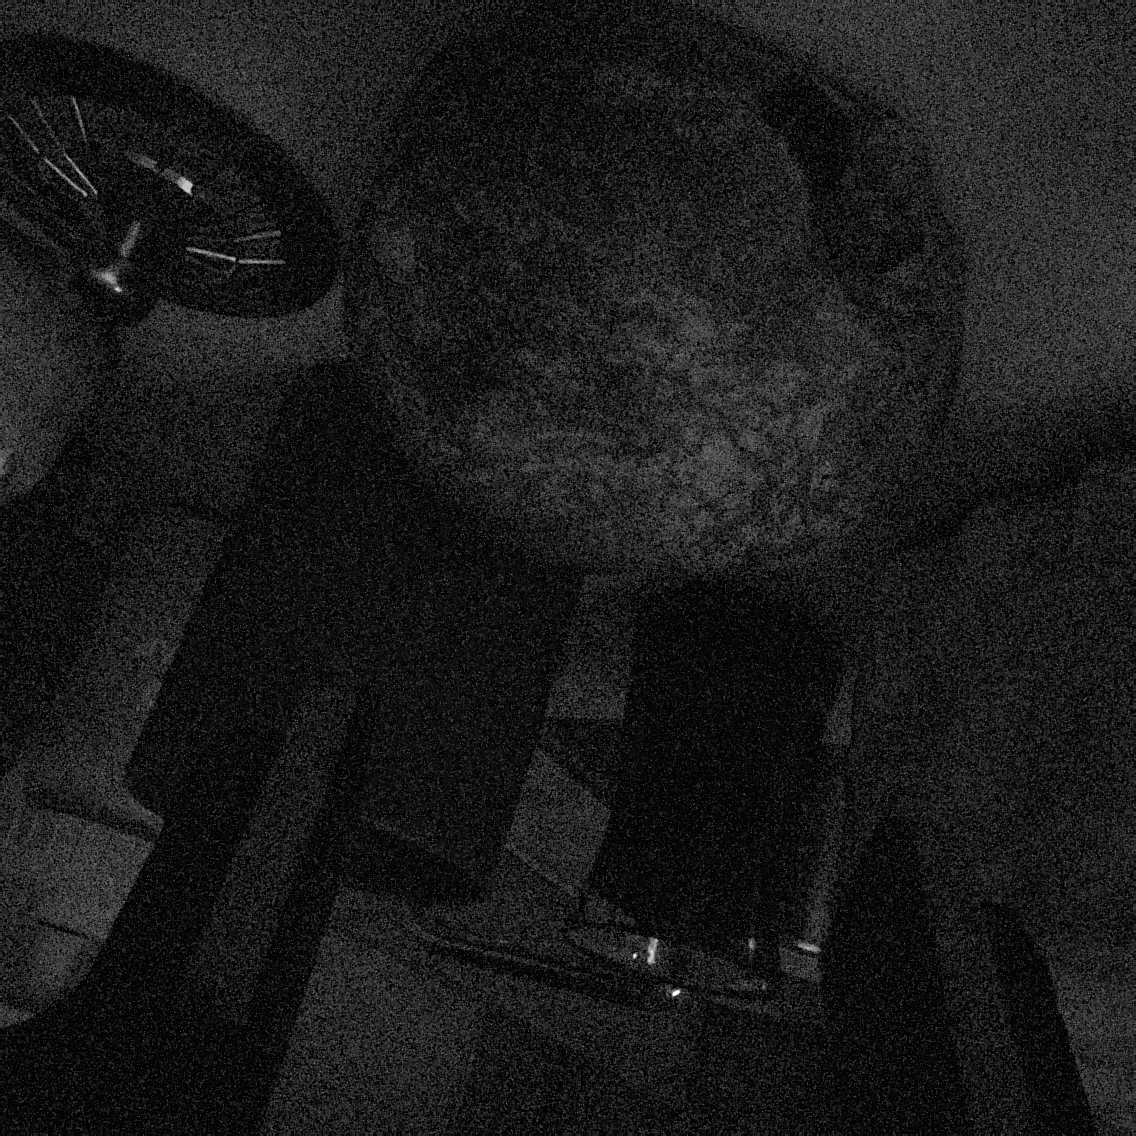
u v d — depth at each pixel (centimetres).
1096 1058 24.3
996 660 26.3
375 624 28.0
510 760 29.5
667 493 20.2
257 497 30.6
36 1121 8.8
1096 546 25.3
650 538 20.9
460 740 28.2
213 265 28.0
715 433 19.6
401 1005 79.7
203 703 27.9
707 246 18.6
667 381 19.2
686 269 18.6
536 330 19.0
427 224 19.8
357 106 23.8
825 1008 13.9
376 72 22.9
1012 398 26.1
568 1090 92.9
